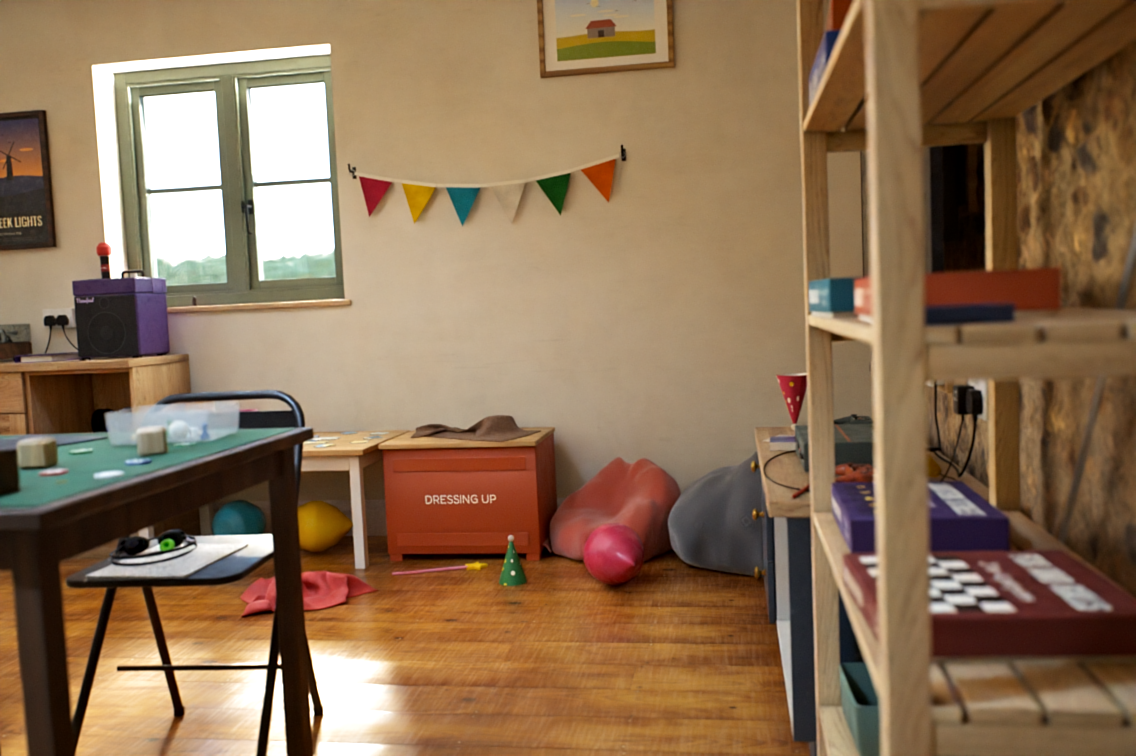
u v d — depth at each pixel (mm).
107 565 2101
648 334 4107
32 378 4093
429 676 2634
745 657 2672
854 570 1256
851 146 1783
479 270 4197
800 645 1957
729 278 4038
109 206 4488
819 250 1786
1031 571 1217
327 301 4292
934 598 1127
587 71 4041
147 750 2254
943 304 1133
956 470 2167
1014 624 1050
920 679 952
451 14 4132
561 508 3919
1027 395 1855
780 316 4018
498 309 4197
